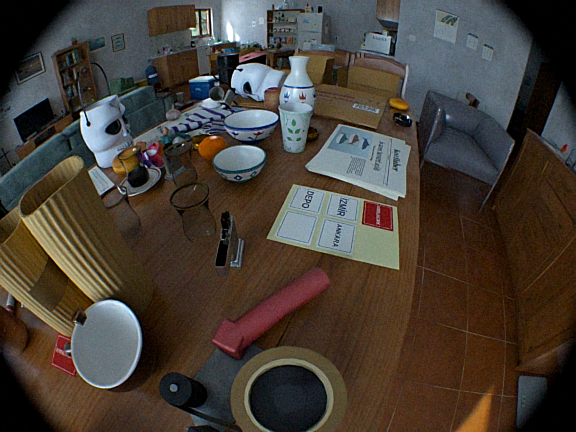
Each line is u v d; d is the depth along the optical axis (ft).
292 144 1.801
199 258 1.125
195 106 2.888
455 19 5.112
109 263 0.680
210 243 1.194
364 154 1.782
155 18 10.183
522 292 2.919
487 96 6.573
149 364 0.619
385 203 1.441
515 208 3.950
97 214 0.611
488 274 3.772
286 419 0.539
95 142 1.539
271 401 0.581
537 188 3.037
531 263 2.893
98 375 0.566
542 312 2.126
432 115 4.511
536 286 2.534
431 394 2.368
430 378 2.552
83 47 7.316
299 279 0.896
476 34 5.046
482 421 1.794
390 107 3.039
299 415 0.549
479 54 5.577
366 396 0.683
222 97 3.066
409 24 6.343
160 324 0.866
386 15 6.969
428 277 3.836
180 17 11.826
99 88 10.185
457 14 4.903
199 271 1.071
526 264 3.064
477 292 3.507
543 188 2.806
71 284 0.736
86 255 0.585
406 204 1.442
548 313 1.961
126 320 0.770
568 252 1.844
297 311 0.946
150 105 5.041
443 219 4.945
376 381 0.722
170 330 0.853
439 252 4.243
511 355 2.443
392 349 0.810
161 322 0.874
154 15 10.009
